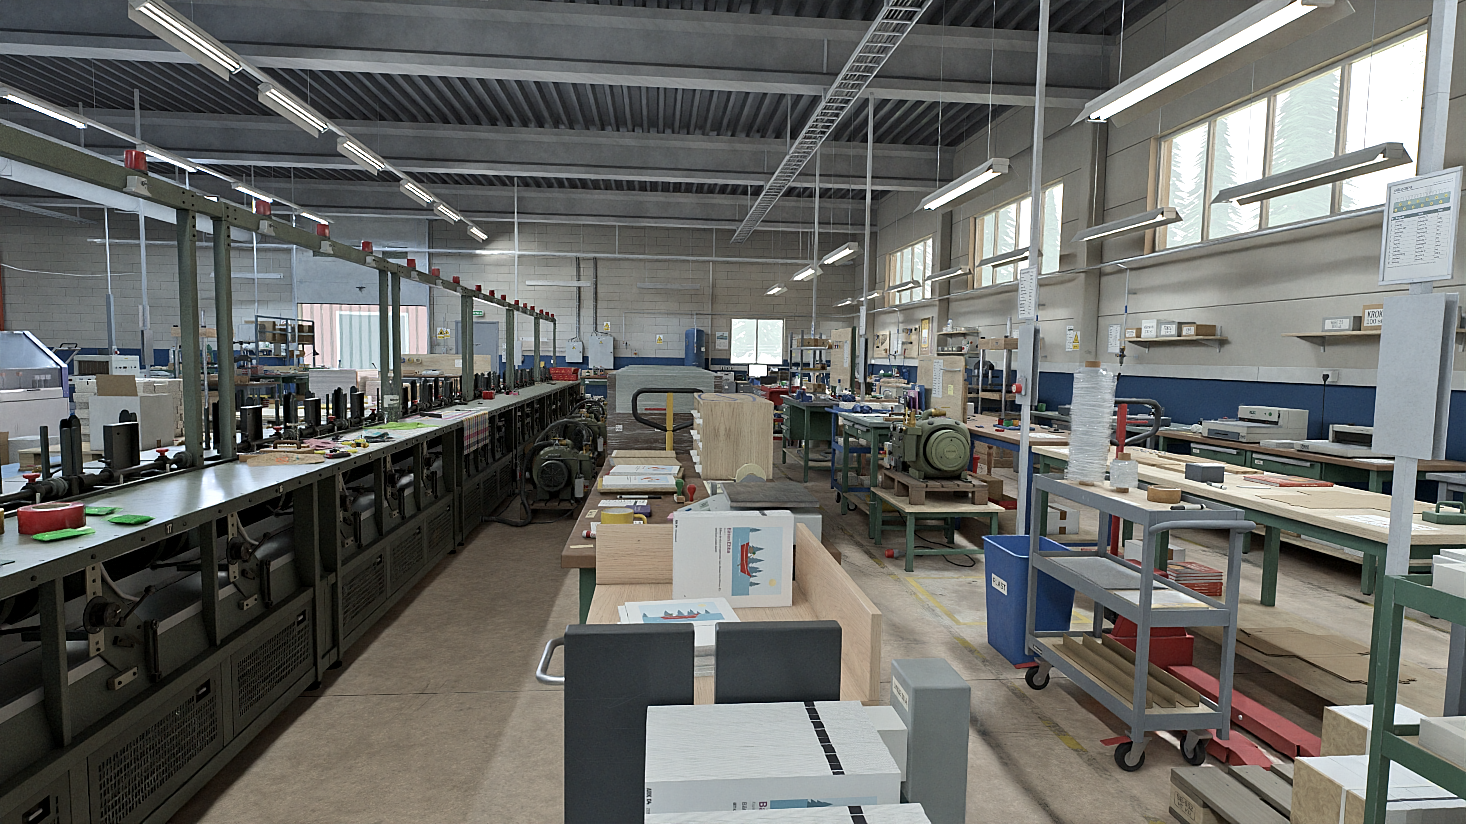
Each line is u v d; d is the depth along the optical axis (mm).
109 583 2077
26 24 7905
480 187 17518
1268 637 3433
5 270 18582
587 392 20148
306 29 8163
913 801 1057
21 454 5219
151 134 12486
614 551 1817
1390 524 2534
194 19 8052
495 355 19849
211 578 2528
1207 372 7285
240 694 2656
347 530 3711
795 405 9377
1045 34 4879
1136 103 4125
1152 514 2563
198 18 8055
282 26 8139
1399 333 2505
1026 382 5027
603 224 19848
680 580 1647
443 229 19478
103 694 2068
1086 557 3386
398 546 4279
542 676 1412
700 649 1301
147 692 2200
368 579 3835
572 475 6814
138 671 2209
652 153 13270
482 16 8289
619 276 19993
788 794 772
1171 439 6772
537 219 17694
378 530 4089
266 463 3293
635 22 8418
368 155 11344
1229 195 6266
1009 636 3636
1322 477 5153
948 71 8854
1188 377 7545
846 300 19035
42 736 1860
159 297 18962
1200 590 4047
